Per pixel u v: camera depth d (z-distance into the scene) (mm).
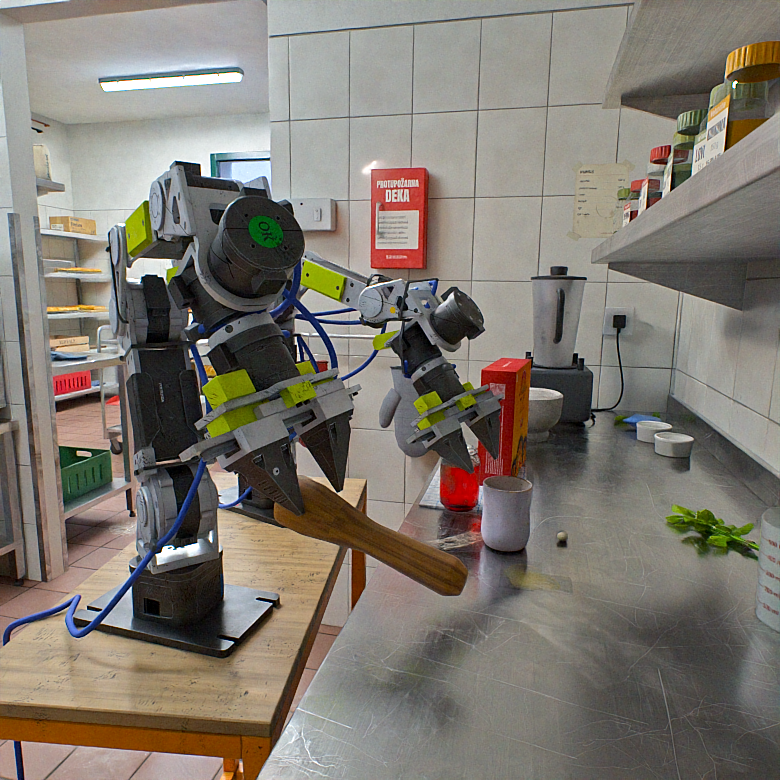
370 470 2068
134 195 6190
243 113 5762
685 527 912
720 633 628
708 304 1486
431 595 698
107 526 3091
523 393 1139
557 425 1599
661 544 849
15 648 649
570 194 1770
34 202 2329
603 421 1657
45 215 6036
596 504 1006
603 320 1807
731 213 481
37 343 2381
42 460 2438
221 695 579
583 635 621
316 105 1904
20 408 2382
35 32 3981
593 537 870
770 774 444
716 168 420
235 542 927
